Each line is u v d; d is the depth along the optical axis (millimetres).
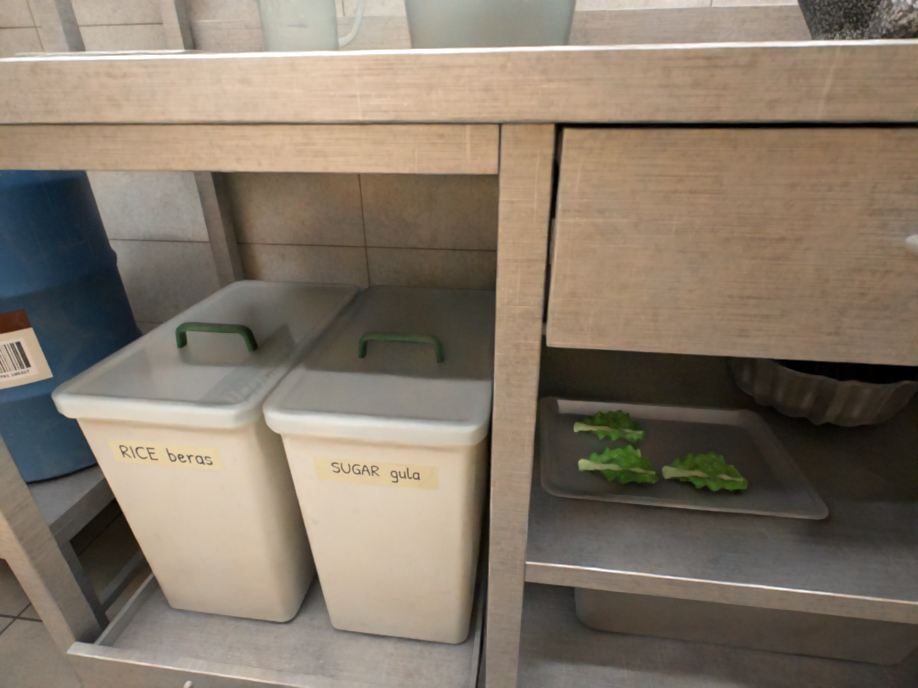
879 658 685
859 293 330
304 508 633
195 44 883
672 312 353
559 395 808
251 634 751
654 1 786
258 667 663
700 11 767
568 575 517
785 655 707
